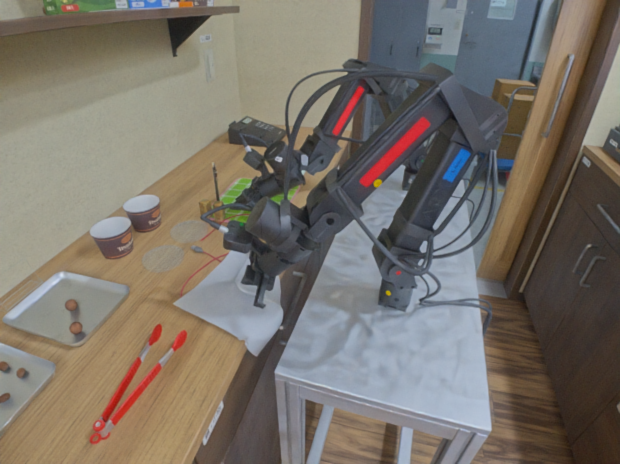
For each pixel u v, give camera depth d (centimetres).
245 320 66.2
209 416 52.4
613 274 110.8
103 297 71.8
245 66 161.6
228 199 106.5
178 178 120.2
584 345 120.8
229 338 63.6
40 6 69.4
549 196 157.0
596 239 123.6
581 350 122.2
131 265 80.9
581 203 137.5
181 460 46.0
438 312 65.8
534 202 173.9
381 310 66.3
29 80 70.7
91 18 58.9
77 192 88.3
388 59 409.7
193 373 57.4
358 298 69.0
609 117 132.4
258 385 78.8
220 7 99.6
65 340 62.3
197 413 51.7
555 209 157.8
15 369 56.8
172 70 117.6
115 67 93.3
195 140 139.0
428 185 52.5
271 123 173.7
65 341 62.0
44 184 78.7
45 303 70.1
